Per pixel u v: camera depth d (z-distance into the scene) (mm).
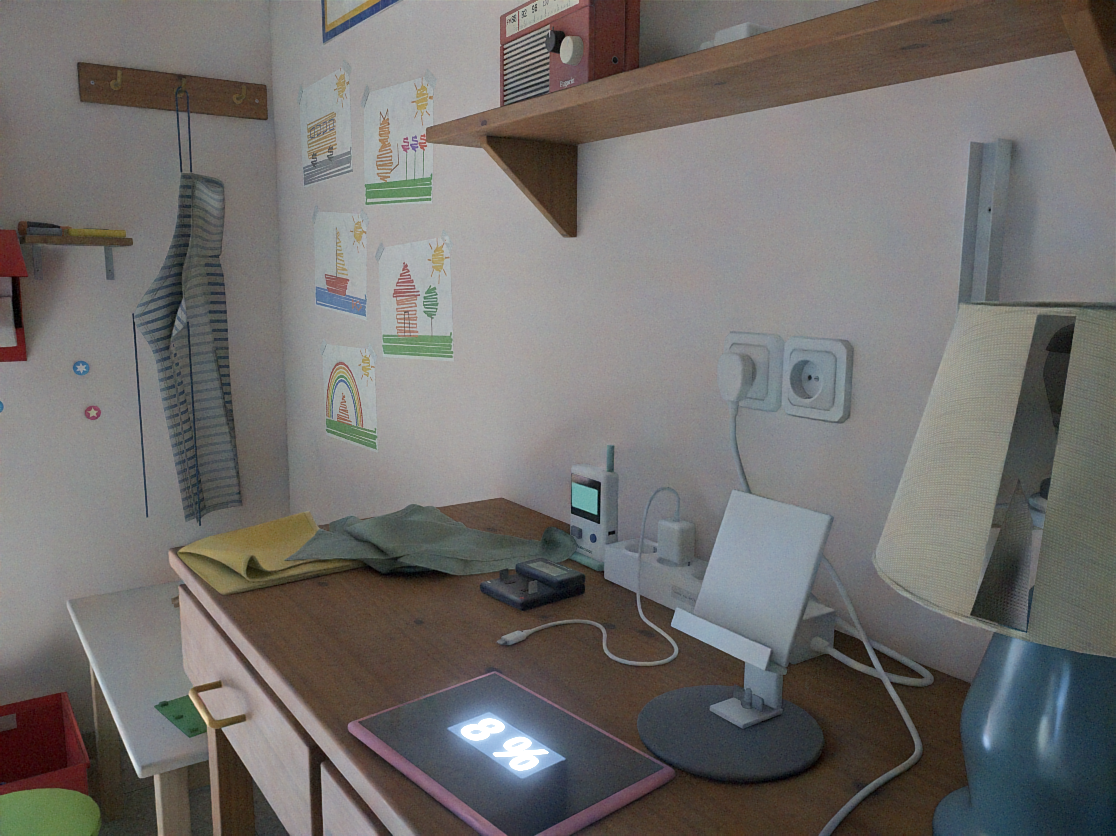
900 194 815
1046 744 489
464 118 1105
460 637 887
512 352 1385
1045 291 716
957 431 480
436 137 1168
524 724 695
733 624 696
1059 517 431
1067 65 688
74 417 2042
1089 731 481
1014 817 508
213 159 2134
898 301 826
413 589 1020
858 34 643
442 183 1523
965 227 748
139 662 1575
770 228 943
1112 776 476
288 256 2198
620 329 1163
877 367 850
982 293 758
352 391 1930
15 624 2032
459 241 1492
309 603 974
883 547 534
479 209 1429
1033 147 715
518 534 1238
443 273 1545
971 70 751
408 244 1647
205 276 2152
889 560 517
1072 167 692
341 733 700
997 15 592
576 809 587
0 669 2027
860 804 612
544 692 772
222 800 1187
